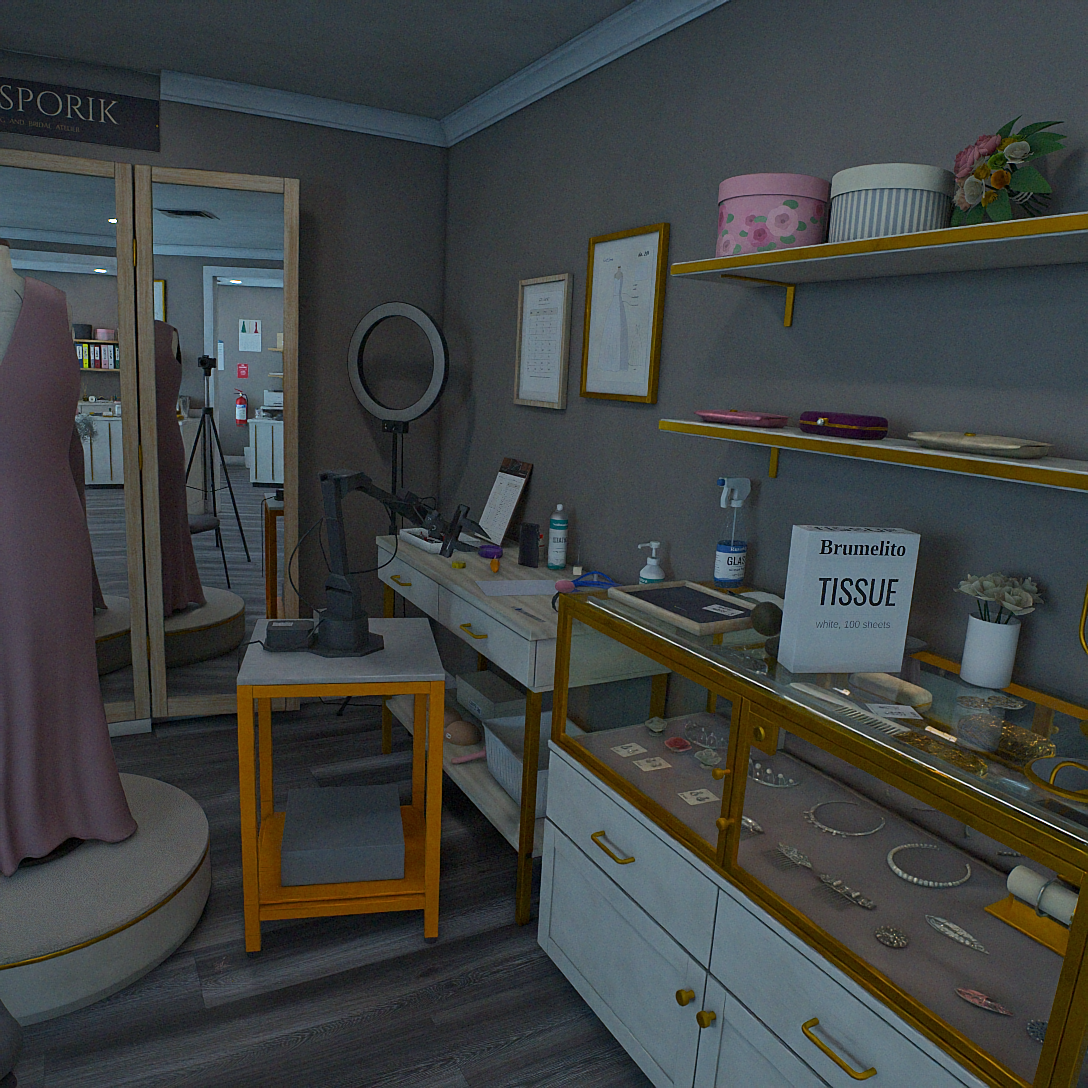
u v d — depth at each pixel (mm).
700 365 2156
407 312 3198
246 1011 1880
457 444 3548
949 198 1422
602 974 1800
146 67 2863
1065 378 1350
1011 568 1451
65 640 2031
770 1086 1349
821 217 1664
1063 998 919
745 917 1385
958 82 1480
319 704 3653
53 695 2026
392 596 3098
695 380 2177
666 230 2229
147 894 1976
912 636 1638
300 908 2056
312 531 3536
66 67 2794
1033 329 1392
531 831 2196
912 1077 1100
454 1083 1720
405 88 3005
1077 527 1346
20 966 1742
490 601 2278
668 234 2234
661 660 1566
